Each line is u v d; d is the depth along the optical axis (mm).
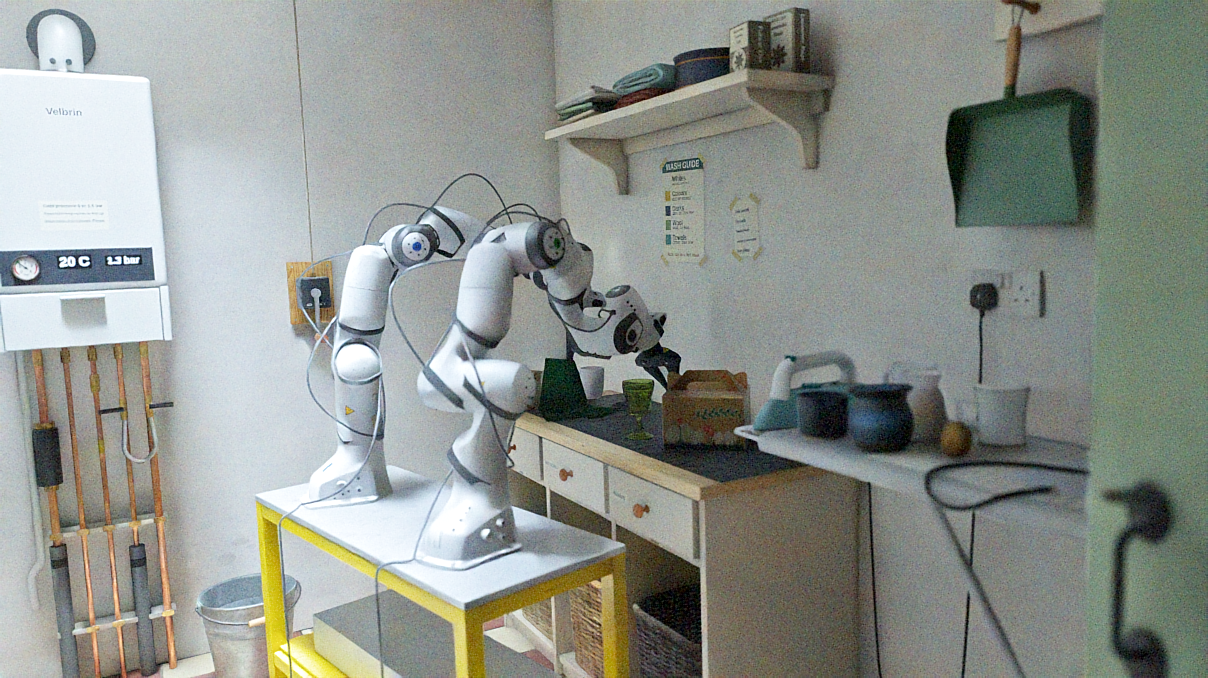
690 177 2444
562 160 3140
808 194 2039
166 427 2582
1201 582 705
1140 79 723
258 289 2682
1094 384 785
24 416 2361
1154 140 716
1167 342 718
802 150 1977
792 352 2133
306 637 2275
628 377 2852
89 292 2206
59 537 2406
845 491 1944
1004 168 1522
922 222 1756
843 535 1952
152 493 2577
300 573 2812
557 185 3169
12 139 2101
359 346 2067
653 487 1882
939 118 1699
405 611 2177
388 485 2159
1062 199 1420
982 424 1391
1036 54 1511
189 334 2594
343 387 2043
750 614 1830
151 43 2487
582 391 2510
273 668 2226
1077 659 1536
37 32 2333
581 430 2296
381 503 2084
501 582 1559
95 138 2187
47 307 2163
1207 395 690
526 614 2700
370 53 2797
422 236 2073
